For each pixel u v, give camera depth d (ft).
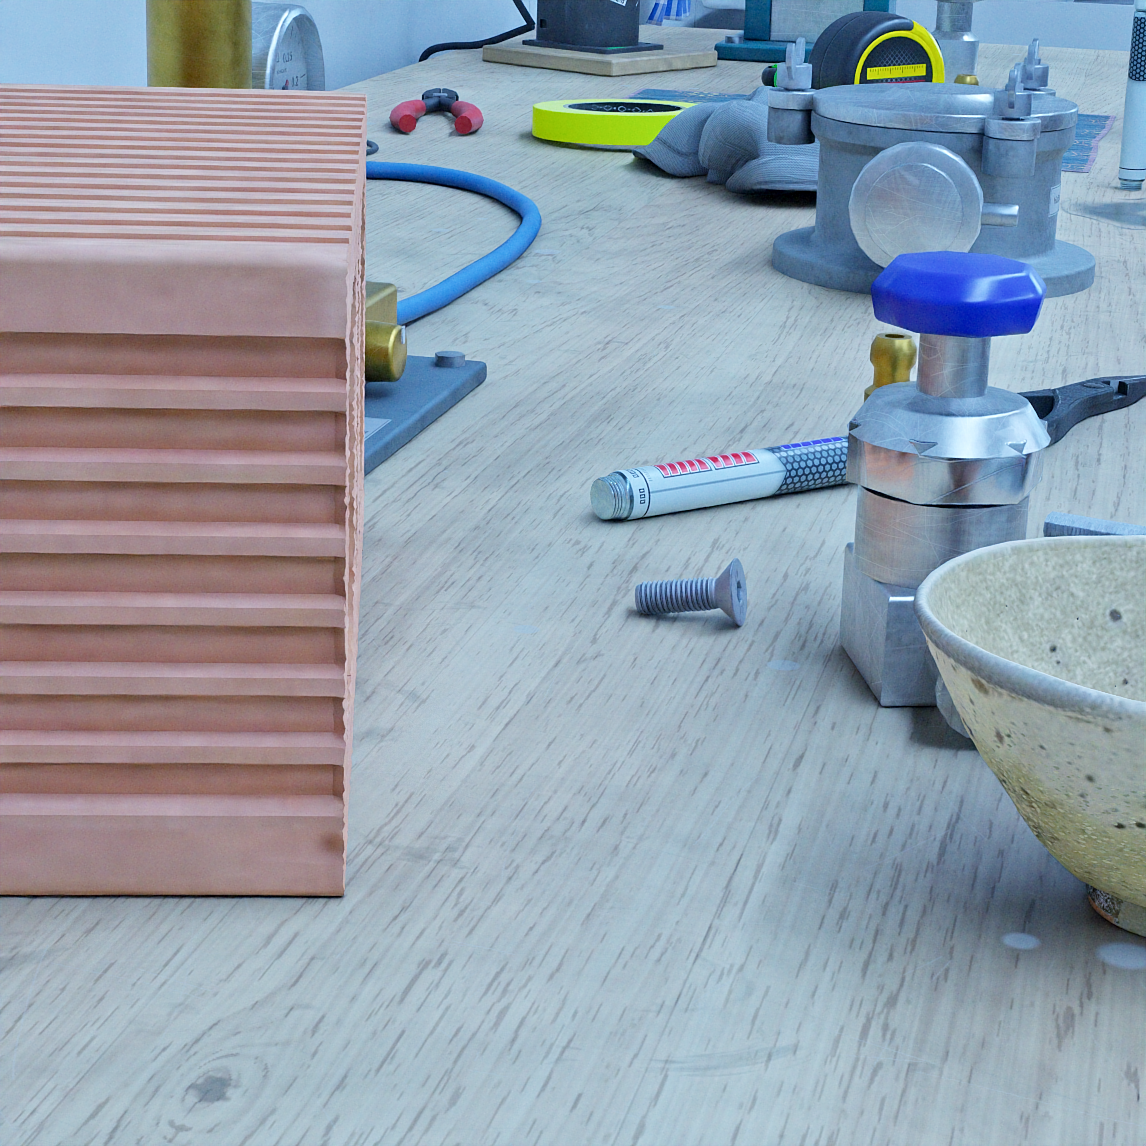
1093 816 1.658
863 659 2.241
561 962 1.693
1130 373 3.489
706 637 2.349
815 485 2.834
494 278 4.007
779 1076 1.552
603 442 3.032
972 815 1.959
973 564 1.861
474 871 1.829
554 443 3.020
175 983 1.646
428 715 2.131
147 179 1.939
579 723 2.124
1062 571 1.913
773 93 4.142
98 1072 1.530
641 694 2.196
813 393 3.313
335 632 1.729
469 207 4.663
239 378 1.673
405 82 6.537
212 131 2.199
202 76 2.816
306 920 1.742
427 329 3.621
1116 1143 1.488
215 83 2.823
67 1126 1.469
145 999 1.623
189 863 1.759
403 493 2.788
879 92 4.151
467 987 1.653
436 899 1.782
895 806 1.972
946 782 2.023
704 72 6.991
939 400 2.158
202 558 1.709
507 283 3.970
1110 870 1.696
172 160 2.032
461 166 5.153
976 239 3.988
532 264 4.133
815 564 2.581
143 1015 1.602
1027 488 2.174
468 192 4.832
